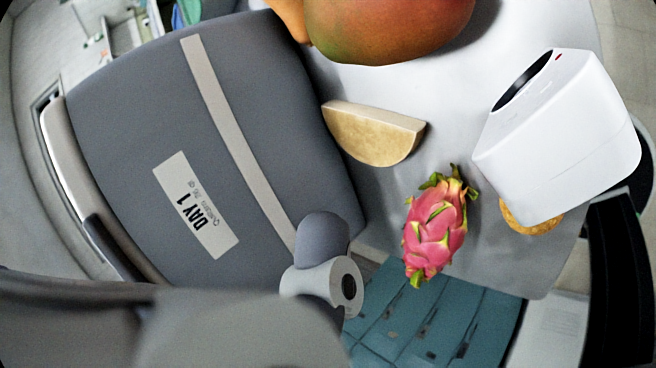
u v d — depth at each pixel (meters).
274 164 0.263
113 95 0.121
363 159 0.266
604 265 0.211
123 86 0.127
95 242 0.110
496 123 0.082
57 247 0.719
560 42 0.062
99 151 0.121
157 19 0.851
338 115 0.248
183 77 0.171
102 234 0.120
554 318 0.647
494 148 0.063
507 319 0.899
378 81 0.211
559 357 0.434
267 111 0.245
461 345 0.935
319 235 0.082
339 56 0.139
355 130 0.243
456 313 1.146
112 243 0.132
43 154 0.619
